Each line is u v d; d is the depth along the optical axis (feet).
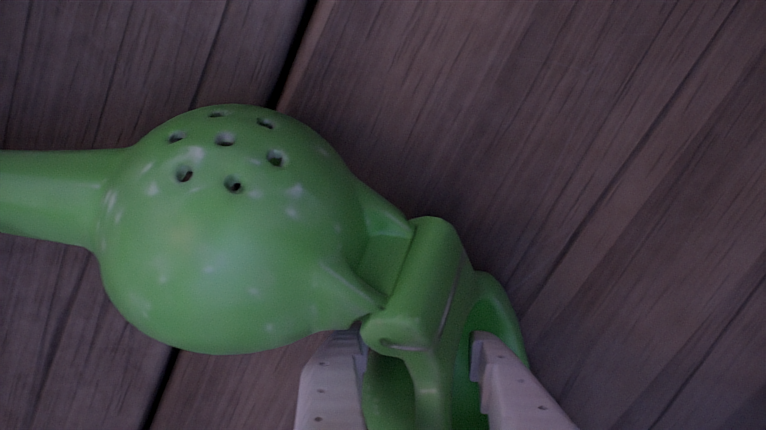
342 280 0.681
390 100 0.791
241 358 0.950
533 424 0.660
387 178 0.829
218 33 0.775
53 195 0.730
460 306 0.748
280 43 0.775
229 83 0.796
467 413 0.883
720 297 0.858
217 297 0.656
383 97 0.790
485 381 0.734
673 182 0.804
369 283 0.711
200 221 0.651
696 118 0.773
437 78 0.777
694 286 0.854
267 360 0.948
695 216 0.818
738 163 0.789
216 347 0.680
